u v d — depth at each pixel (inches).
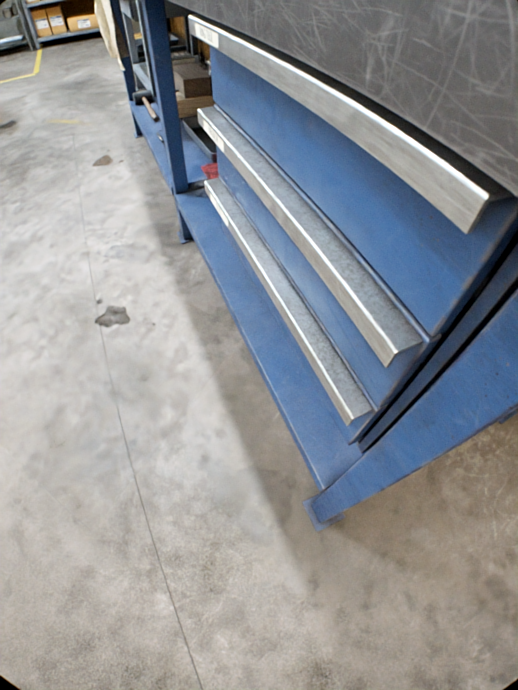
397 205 8.49
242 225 19.68
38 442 34.32
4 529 29.06
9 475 32.08
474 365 8.29
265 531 30.45
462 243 7.01
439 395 9.97
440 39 4.49
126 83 64.70
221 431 35.98
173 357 40.97
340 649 24.81
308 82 8.28
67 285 47.36
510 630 25.04
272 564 28.79
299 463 34.22
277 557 29.14
